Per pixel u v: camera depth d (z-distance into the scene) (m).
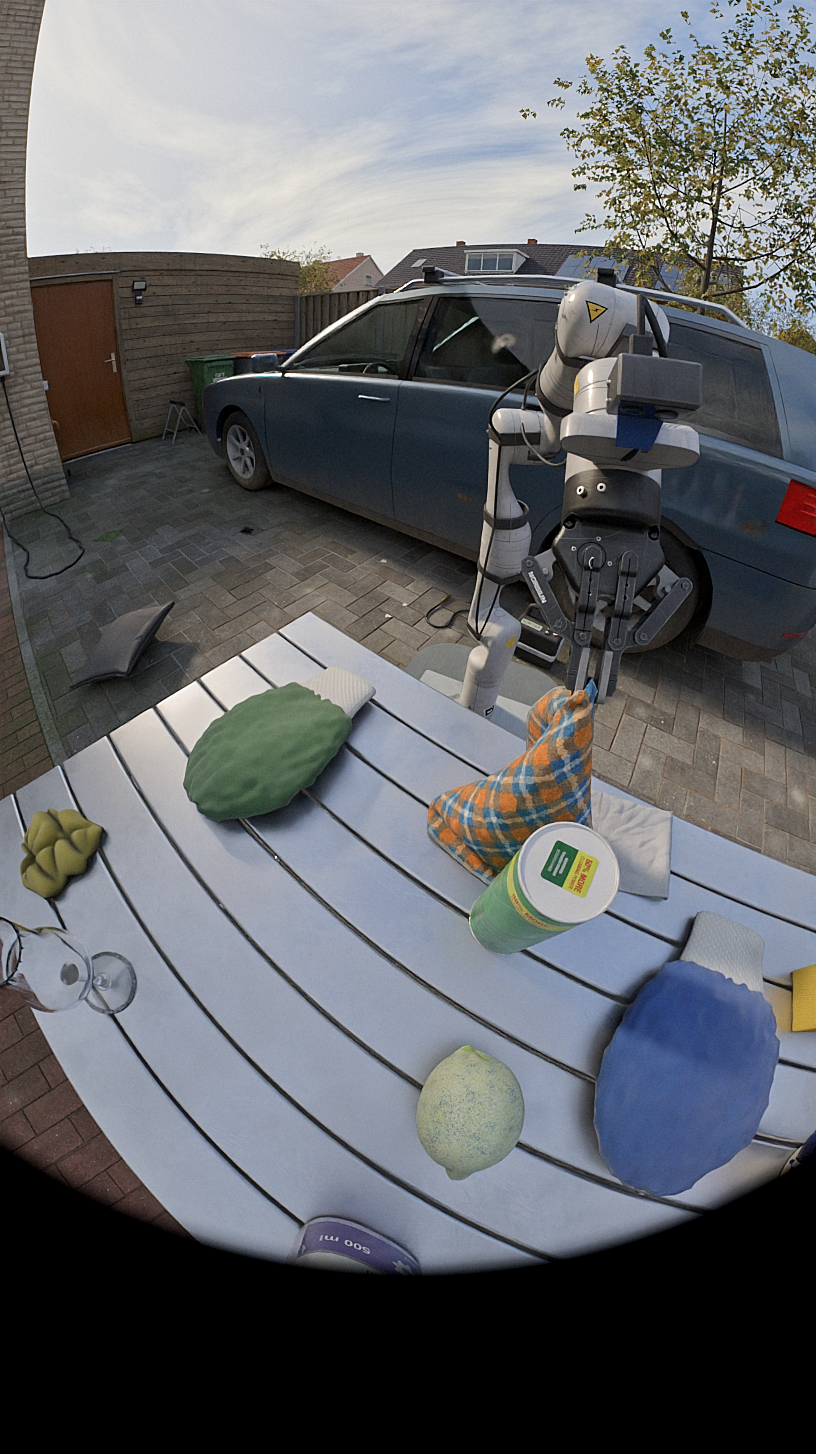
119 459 3.734
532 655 1.537
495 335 3.840
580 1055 0.164
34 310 2.721
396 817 0.372
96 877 0.257
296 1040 0.177
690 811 0.962
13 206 1.454
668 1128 0.081
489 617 0.816
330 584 1.970
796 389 0.930
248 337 4.997
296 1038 0.179
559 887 0.180
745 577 1.123
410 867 0.325
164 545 2.196
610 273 1.220
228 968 0.220
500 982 0.228
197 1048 0.154
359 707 0.470
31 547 2.062
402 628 1.717
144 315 3.732
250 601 1.802
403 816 0.374
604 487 0.246
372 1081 0.154
